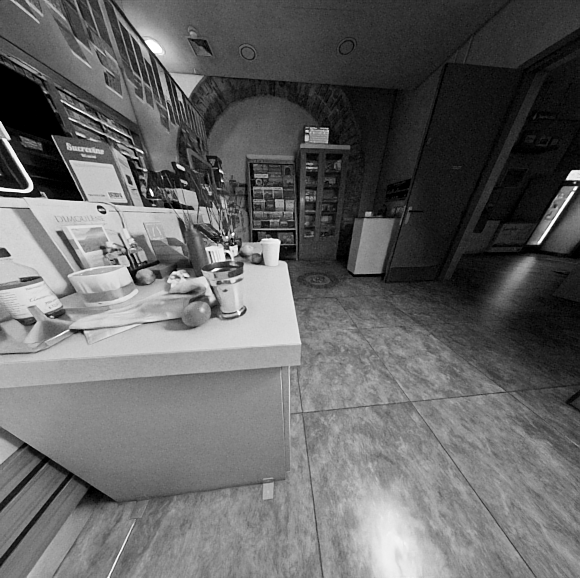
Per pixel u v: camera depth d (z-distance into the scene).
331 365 1.078
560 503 0.560
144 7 1.670
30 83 0.667
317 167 2.996
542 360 1.117
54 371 0.259
